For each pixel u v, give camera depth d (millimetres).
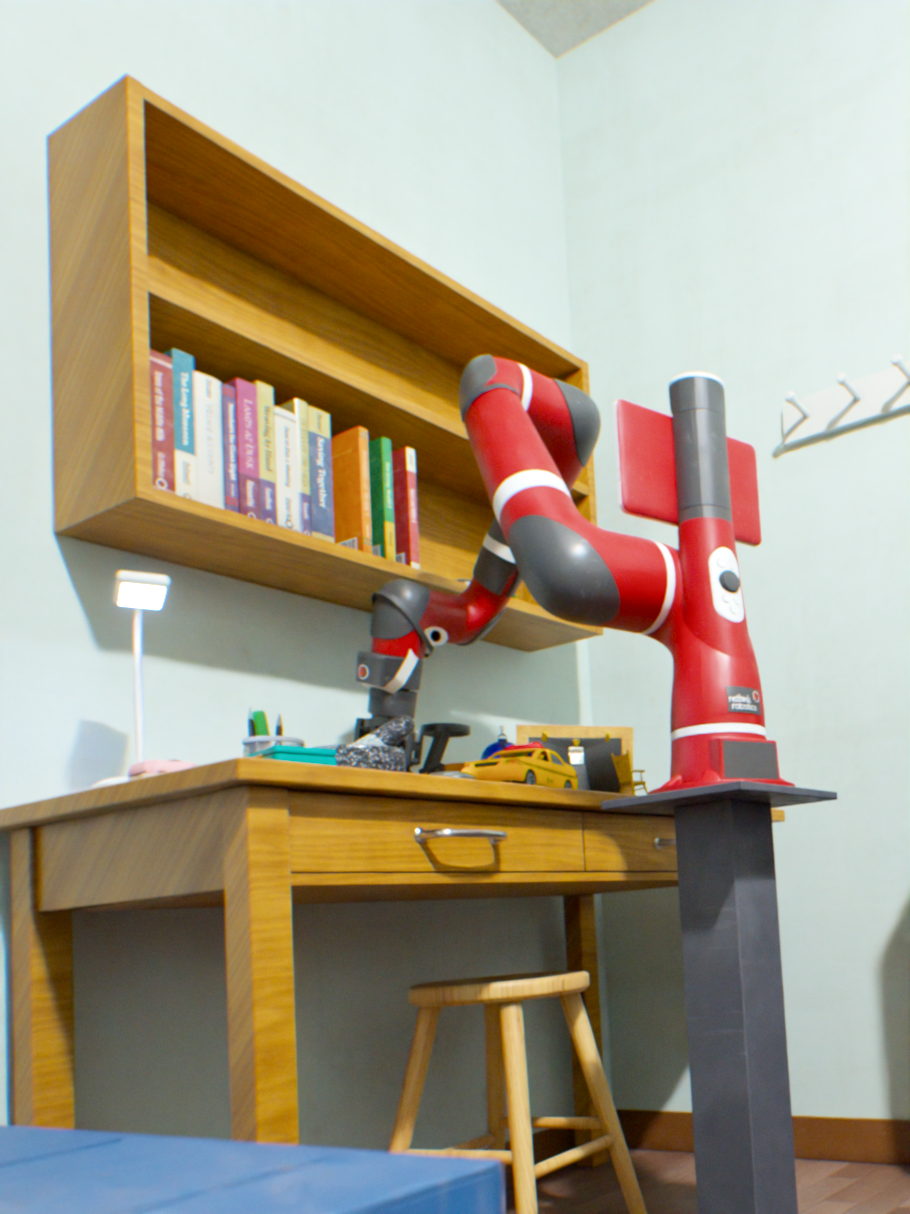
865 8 2238
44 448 1534
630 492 1437
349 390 1775
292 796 1222
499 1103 1879
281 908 1190
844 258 2244
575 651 2516
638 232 2520
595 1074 1796
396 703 1747
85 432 1498
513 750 1697
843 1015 2191
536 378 1607
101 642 1577
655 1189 2052
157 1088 1586
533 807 1589
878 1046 2150
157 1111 1583
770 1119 1416
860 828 2185
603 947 2502
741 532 1577
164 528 1542
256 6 1917
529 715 2359
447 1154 1626
